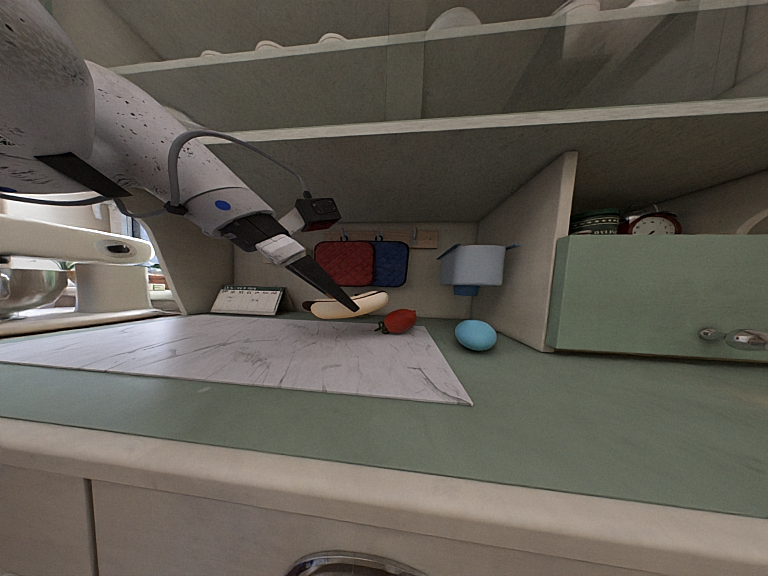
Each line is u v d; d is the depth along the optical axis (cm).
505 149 21.9
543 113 18.3
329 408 11.9
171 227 38.7
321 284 18.4
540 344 24.0
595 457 8.9
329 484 7.5
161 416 10.8
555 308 22.2
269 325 33.7
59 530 11.0
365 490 7.3
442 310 48.3
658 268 20.0
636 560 6.1
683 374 18.4
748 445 9.9
